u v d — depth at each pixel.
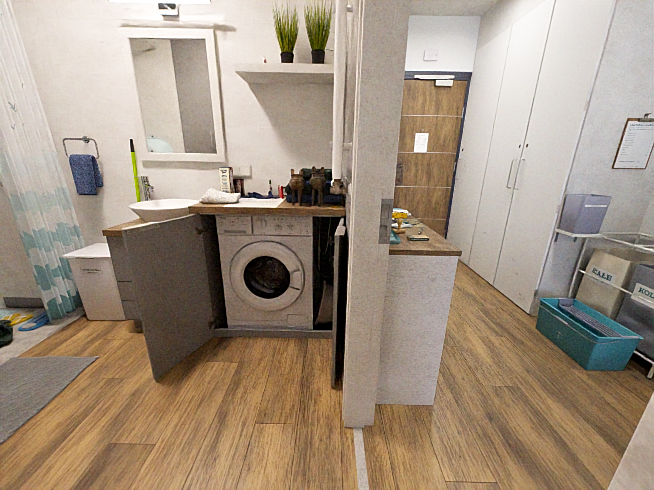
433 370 1.332
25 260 2.079
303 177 1.664
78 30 1.758
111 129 1.934
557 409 1.385
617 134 1.805
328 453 1.160
